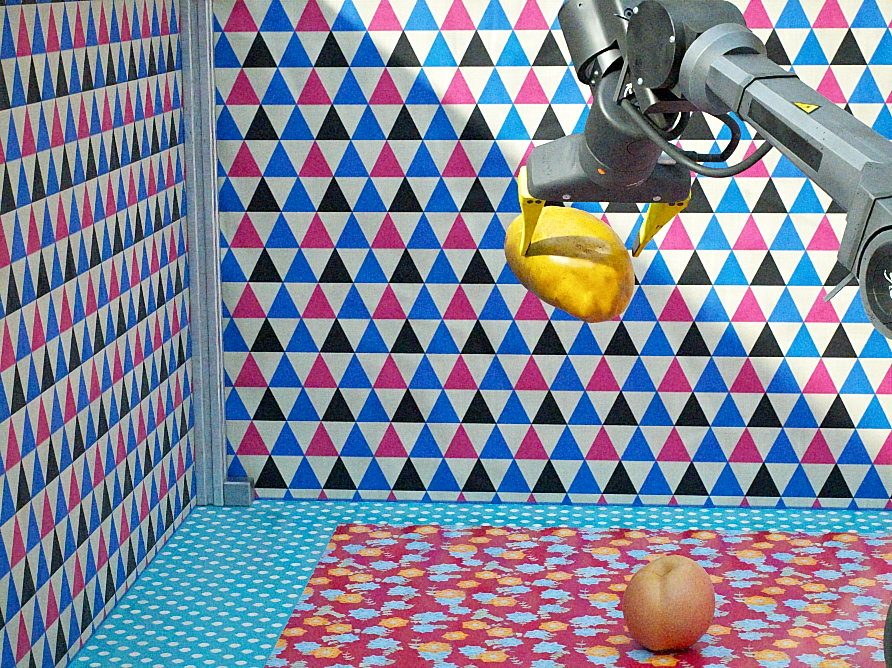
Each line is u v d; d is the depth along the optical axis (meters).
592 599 1.764
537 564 1.868
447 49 1.996
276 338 2.071
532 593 1.782
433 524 2.009
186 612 1.741
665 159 1.323
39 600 1.526
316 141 2.027
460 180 2.020
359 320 2.059
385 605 1.752
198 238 2.034
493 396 2.061
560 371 2.049
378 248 2.042
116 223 1.747
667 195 1.342
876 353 2.013
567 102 1.994
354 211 2.037
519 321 2.043
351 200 2.035
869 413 2.026
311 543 1.947
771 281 2.009
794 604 1.745
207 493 2.088
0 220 1.422
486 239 2.029
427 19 1.992
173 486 1.978
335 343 2.066
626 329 2.034
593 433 2.058
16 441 1.465
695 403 2.042
